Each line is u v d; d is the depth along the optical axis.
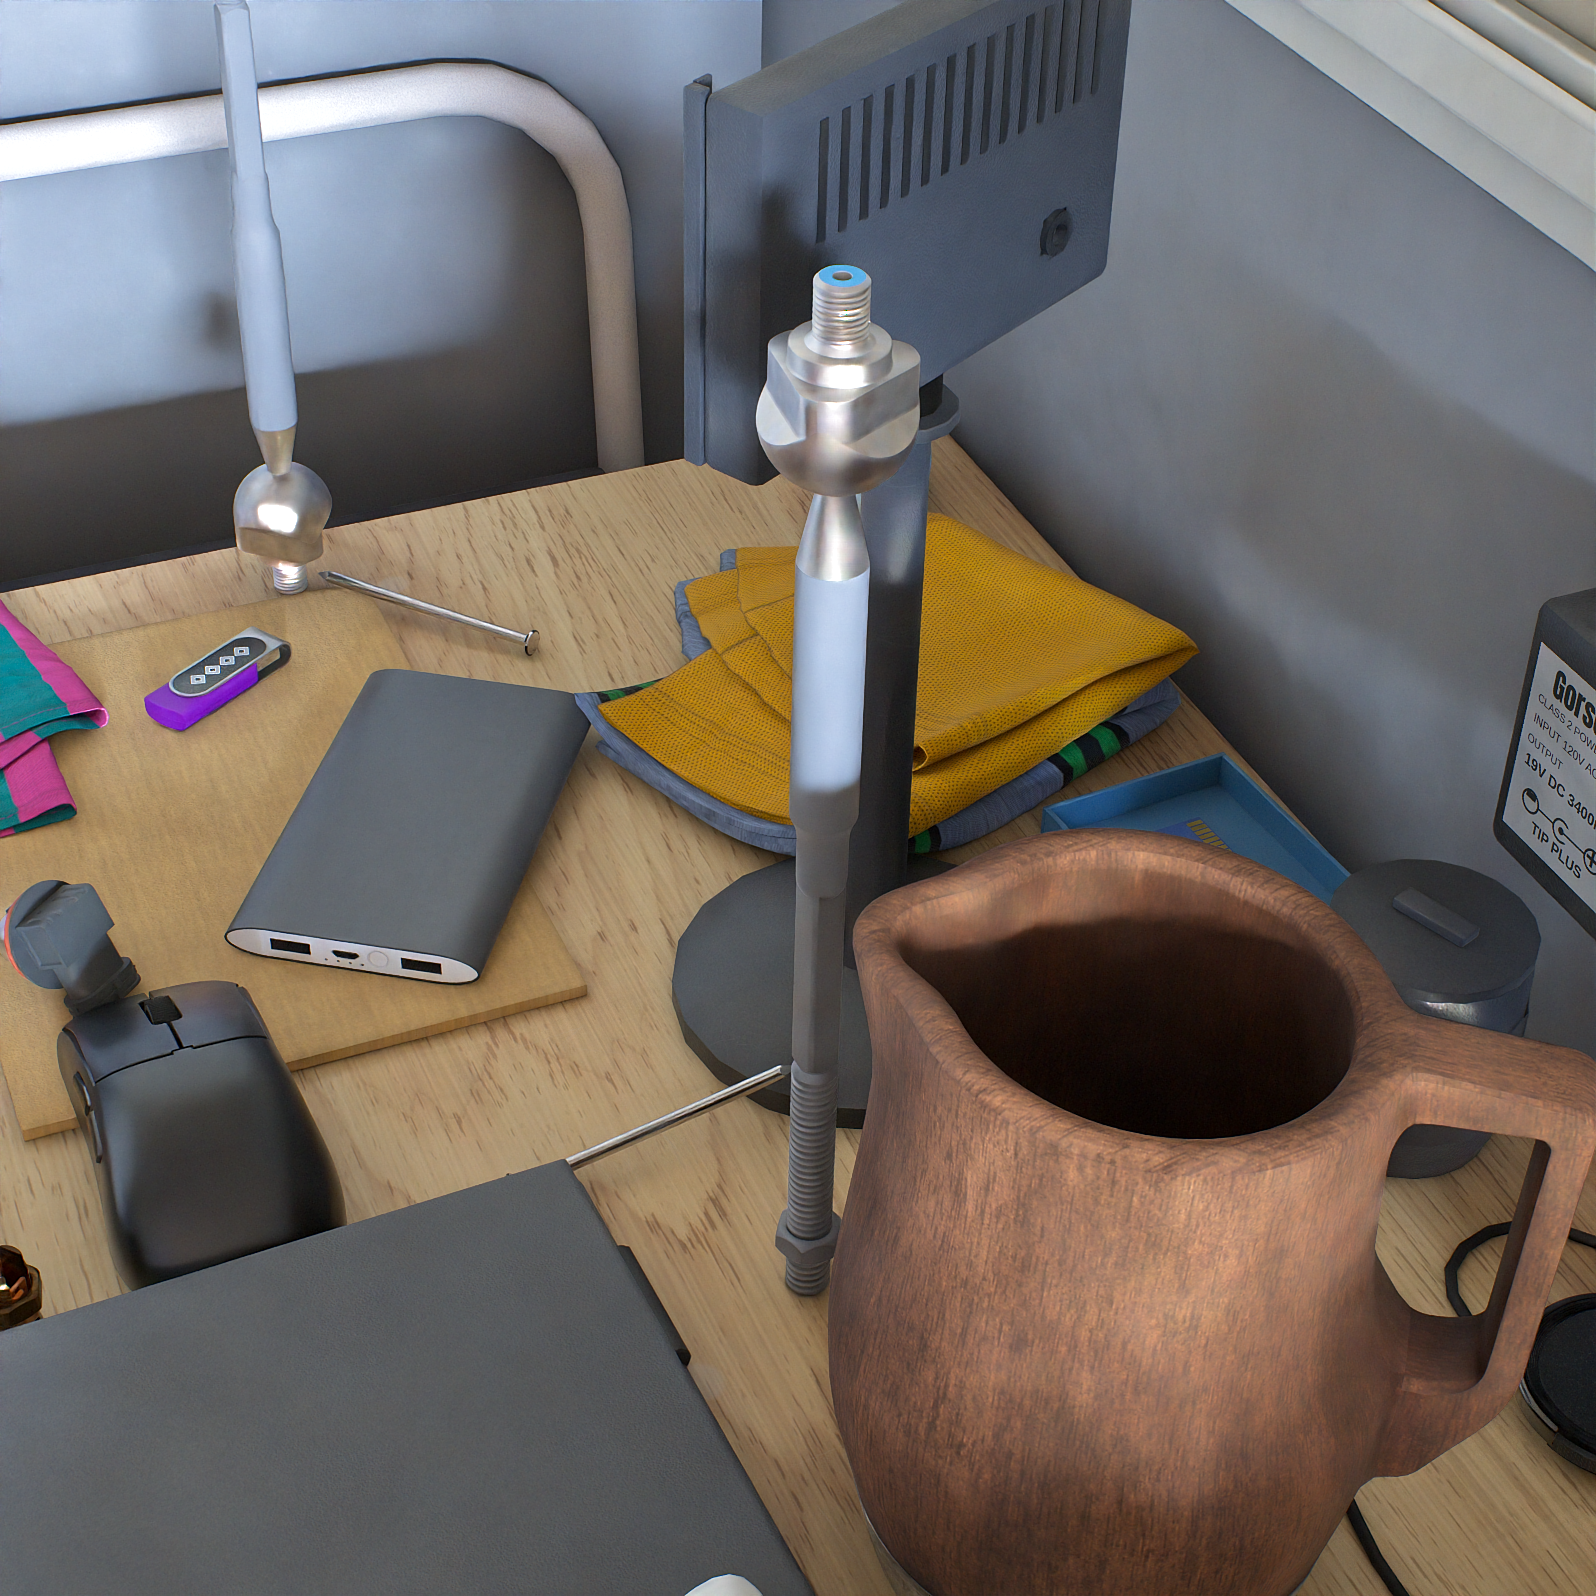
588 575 1.041
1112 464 1.016
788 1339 0.752
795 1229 0.750
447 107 1.171
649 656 1.001
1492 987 0.762
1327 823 0.931
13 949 0.821
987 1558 0.624
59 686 0.957
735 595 1.011
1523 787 0.727
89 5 1.108
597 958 0.871
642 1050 0.839
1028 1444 0.602
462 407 1.280
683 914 0.889
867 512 0.752
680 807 0.932
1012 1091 0.567
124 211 1.162
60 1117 0.804
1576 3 0.721
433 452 1.288
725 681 0.957
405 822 0.895
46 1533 0.661
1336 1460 0.622
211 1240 0.743
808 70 0.638
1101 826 0.927
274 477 0.995
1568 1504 0.715
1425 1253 0.782
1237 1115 0.674
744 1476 0.680
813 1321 0.757
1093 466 1.031
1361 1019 0.598
